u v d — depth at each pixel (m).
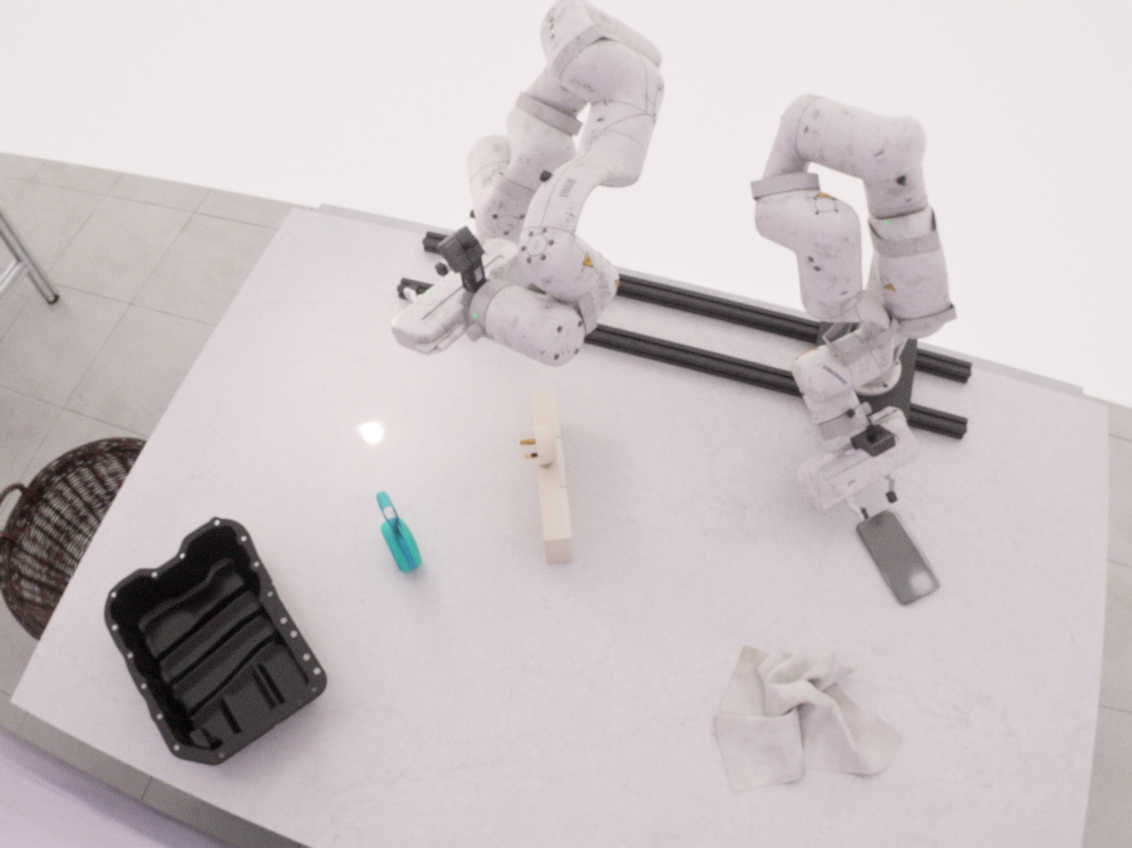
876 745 1.209
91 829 0.909
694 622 1.320
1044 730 1.201
